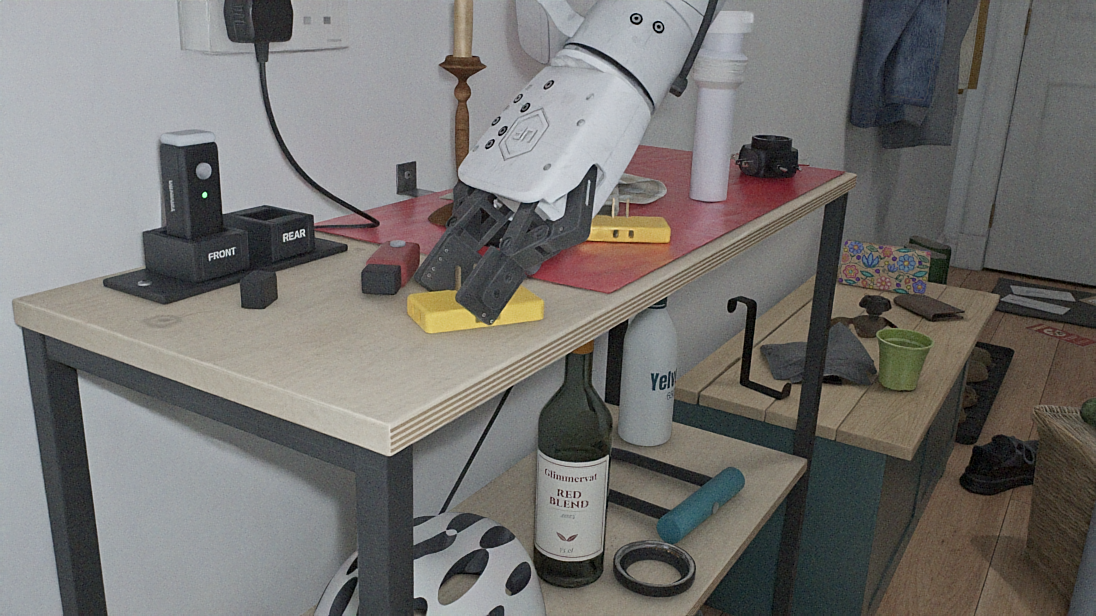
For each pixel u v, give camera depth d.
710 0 0.587
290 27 0.720
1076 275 3.904
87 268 0.681
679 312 1.673
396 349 0.557
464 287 0.575
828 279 1.199
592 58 0.596
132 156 0.694
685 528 1.058
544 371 1.293
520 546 0.864
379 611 0.507
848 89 2.346
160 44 0.696
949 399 2.077
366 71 0.885
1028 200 3.937
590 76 0.597
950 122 2.621
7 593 0.677
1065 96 3.770
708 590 0.996
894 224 3.170
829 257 1.191
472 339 0.577
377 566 0.499
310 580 0.958
